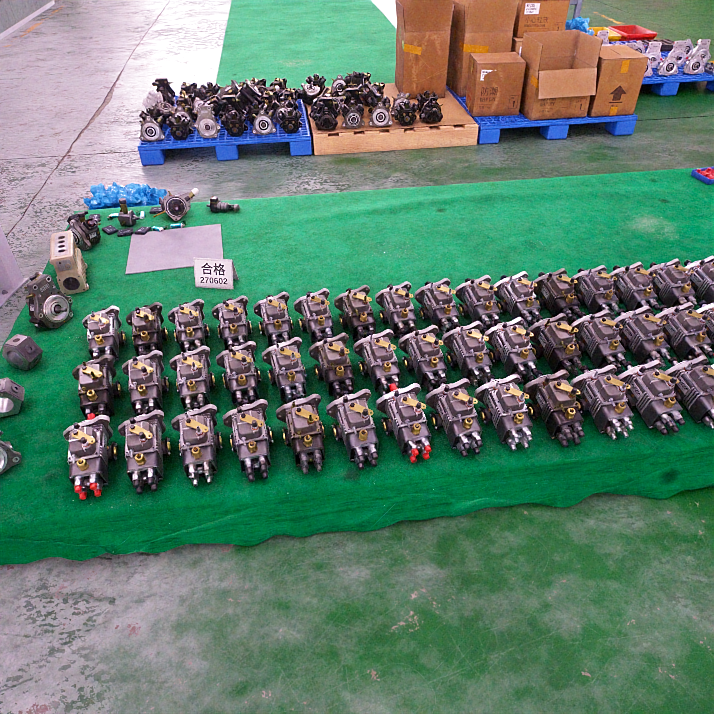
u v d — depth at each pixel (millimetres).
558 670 1391
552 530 1684
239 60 5912
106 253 2654
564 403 1700
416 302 2313
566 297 2162
